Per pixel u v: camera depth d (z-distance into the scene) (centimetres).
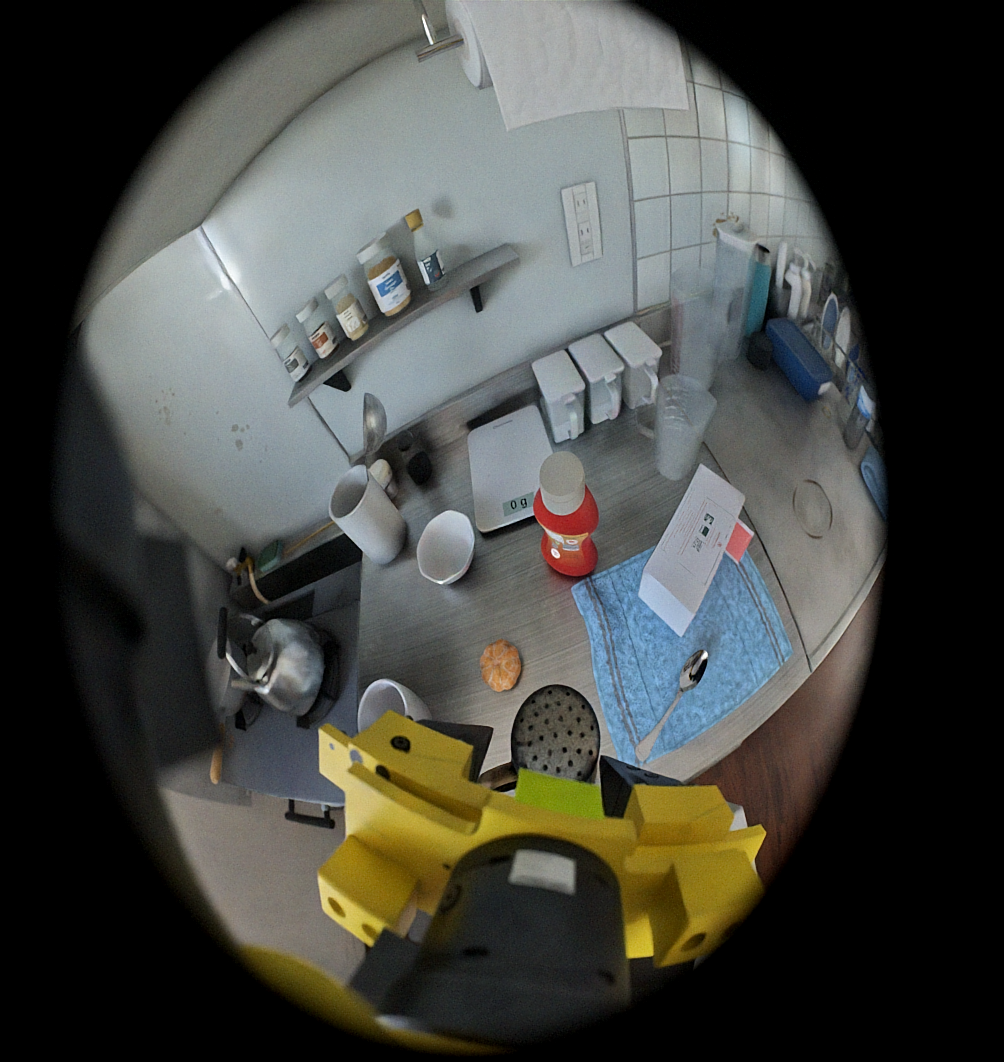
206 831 44.3
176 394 44.9
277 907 50.9
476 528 54.7
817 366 31.7
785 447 35.5
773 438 37.5
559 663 38.7
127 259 13.6
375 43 17.6
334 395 56.9
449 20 12.9
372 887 6.1
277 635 49.5
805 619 24.0
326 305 45.2
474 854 6.2
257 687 45.7
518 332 55.4
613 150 33.3
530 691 38.4
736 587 31.7
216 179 21.2
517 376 59.9
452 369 58.6
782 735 58.5
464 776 9.9
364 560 61.6
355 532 50.7
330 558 79.5
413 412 63.6
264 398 53.0
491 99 28.4
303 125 25.5
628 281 49.8
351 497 56.8
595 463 51.4
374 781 7.9
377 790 7.6
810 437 33.0
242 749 56.6
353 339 45.0
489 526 51.7
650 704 31.0
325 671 59.2
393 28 15.9
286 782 49.1
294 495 71.9
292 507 74.4
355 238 39.3
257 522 75.2
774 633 26.1
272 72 11.6
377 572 58.7
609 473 49.4
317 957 49.8
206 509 67.5
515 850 5.7
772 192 29.5
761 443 38.4
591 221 41.6
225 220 29.9
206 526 71.6
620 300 52.5
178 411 47.5
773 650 25.3
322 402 57.3
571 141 32.9
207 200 23.7
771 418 39.1
